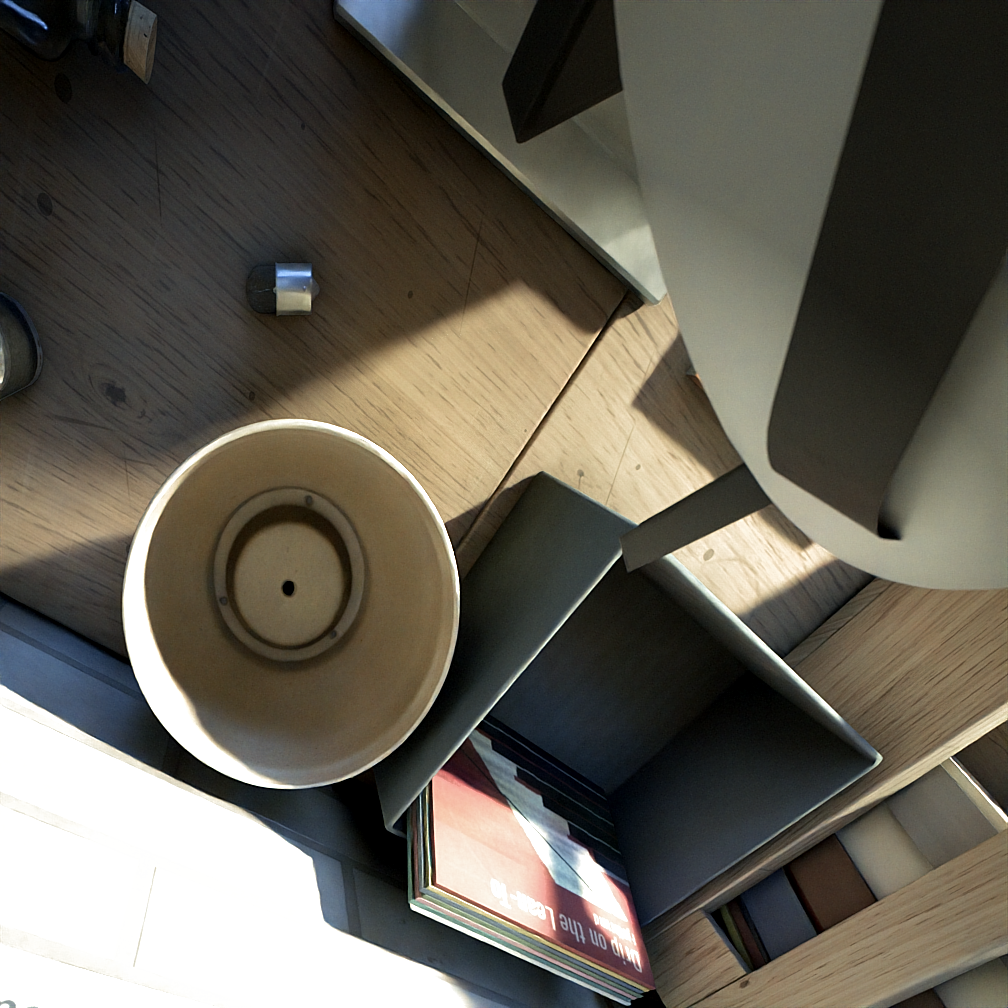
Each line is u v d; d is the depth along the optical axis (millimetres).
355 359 286
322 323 277
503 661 285
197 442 307
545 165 238
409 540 298
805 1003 316
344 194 249
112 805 297
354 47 223
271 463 289
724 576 360
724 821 376
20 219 252
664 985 389
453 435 308
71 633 381
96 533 336
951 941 273
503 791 378
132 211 251
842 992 303
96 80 227
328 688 374
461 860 320
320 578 341
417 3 211
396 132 238
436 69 221
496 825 355
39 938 226
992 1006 271
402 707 328
